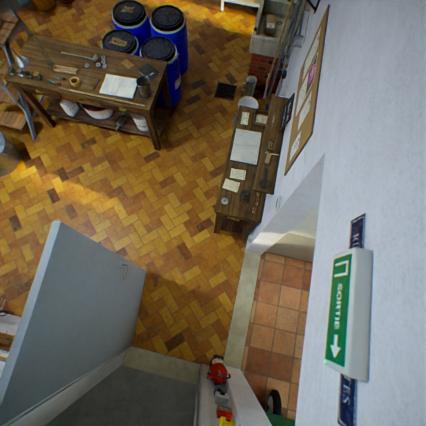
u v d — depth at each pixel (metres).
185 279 3.209
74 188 3.557
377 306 0.573
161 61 3.140
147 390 2.831
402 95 0.667
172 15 3.497
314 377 0.779
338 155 0.993
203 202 3.526
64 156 3.706
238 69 4.259
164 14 3.500
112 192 3.548
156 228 3.404
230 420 1.485
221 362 2.440
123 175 3.630
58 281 1.317
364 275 0.612
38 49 3.161
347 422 0.583
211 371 2.310
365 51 0.967
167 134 3.848
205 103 4.035
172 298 3.136
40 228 3.373
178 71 3.554
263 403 2.814
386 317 0.538
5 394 1.052
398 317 0.506
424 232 0.491
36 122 3.873
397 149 0.634
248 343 2.995
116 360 2.644
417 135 0.575
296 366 2.930
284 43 3.261
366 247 0.667
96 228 3.387
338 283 0.672
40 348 1.238
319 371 0.758
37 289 1.174
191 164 3.702
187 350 2.961
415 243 0.507
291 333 3.037
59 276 1.321
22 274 3.190
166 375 2.879
